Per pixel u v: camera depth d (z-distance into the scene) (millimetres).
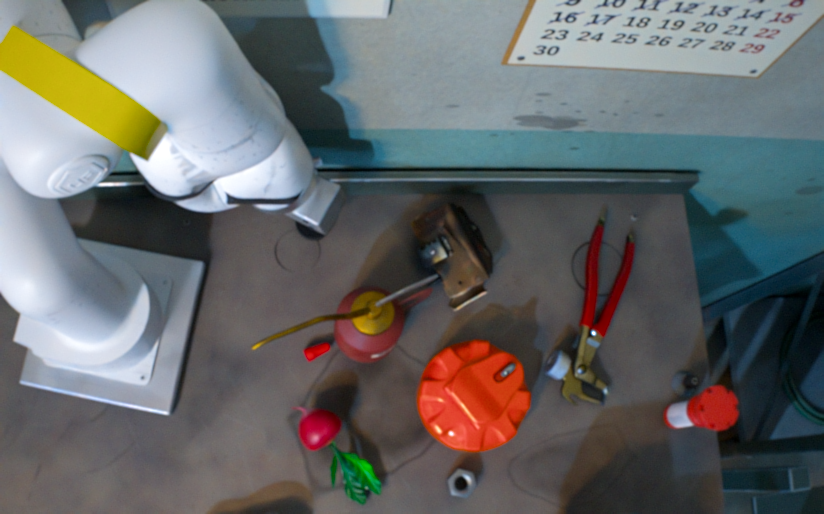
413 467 854
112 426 819
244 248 898
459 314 912
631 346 931
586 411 900
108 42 418
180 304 852
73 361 745
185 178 567
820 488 1154
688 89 744
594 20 603
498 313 919
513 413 845
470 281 887
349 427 857
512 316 921
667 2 579
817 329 1827
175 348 837
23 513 777
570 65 675
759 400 1751
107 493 798
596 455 886
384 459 852
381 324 788
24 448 797
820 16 599
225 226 903
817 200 1115
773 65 697
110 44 417
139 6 435
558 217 966
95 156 437
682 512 880
